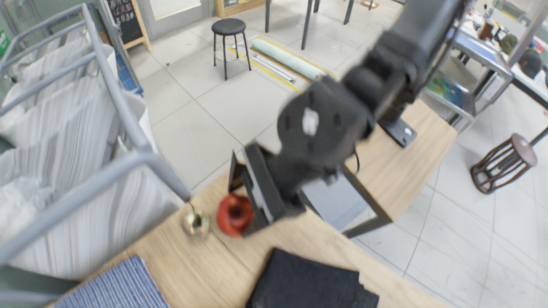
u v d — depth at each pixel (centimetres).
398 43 18.7
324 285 22.3
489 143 126.7
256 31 240.3
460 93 104.0
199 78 172.3
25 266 15.3
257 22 260.3
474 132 136.5
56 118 43.2
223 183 35.6
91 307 15.2
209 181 107.9
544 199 77.2
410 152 41.0
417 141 43.2
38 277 19.5
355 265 25.3
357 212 83.7
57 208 15.6
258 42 200.5
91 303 15.6
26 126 35.0
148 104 147.4
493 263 60.2
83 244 27.1
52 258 20.4
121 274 20.2
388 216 31.2
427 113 50.3
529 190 87.4
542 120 148.2
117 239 33.5
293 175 21.2
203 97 156.0
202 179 108.4
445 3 15.8
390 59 19.1
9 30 54.0
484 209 86.7
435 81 111.1
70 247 24.3
